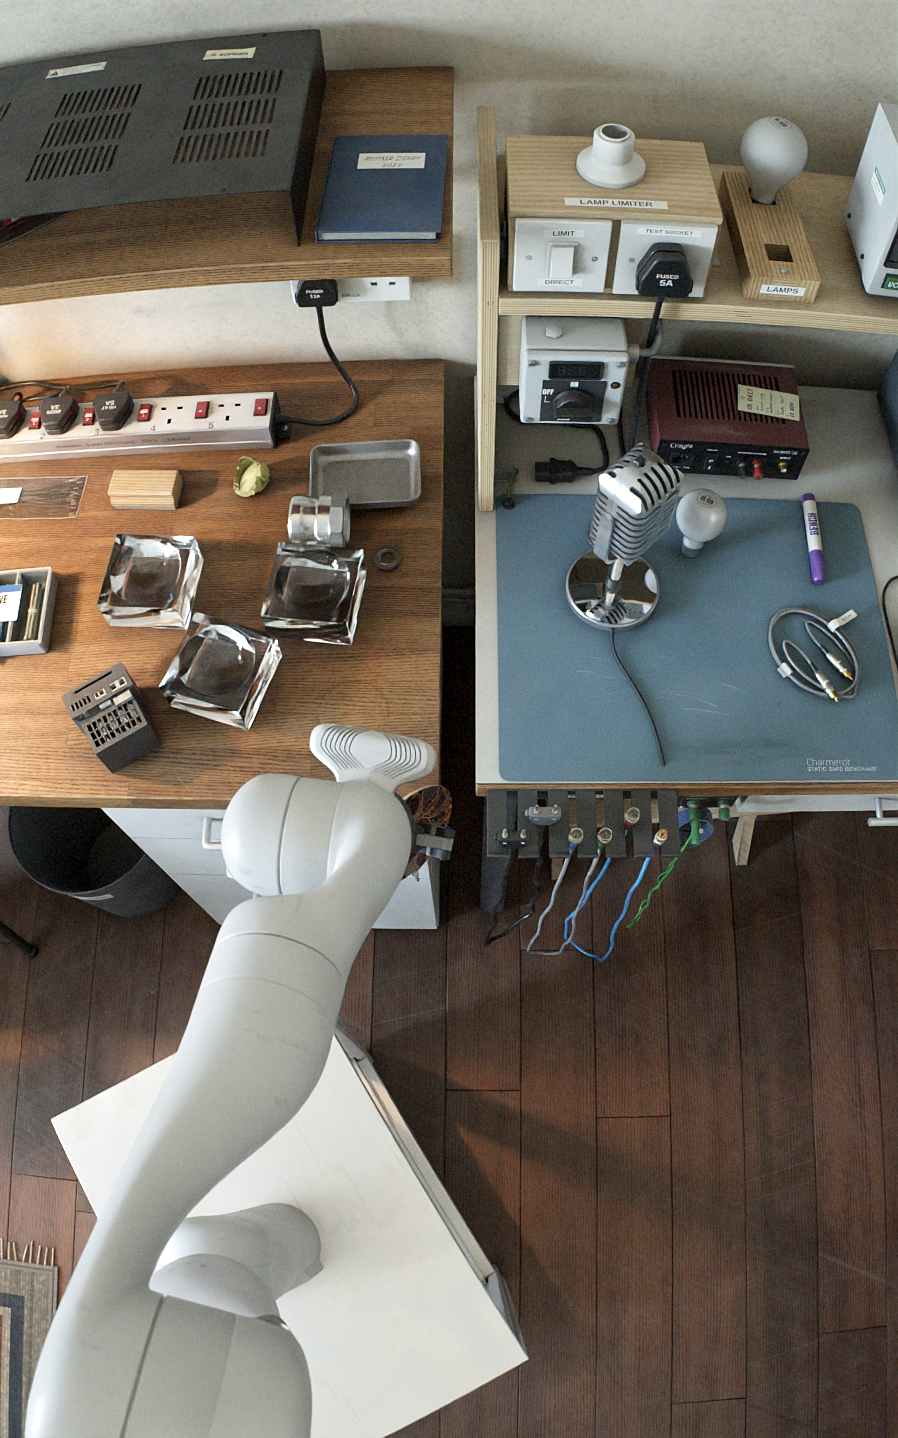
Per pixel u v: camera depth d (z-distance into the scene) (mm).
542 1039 1718
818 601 1190
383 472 1265
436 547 1235
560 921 1797
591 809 1103
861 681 1147
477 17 877
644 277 861
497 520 1245
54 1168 1645
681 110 970
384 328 1305
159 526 1262
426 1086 1693
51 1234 1599
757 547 1221
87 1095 1696
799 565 1210
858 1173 1598
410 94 910
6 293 827
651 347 953
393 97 909
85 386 1364
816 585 1198
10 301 837
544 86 953
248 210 844
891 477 1263
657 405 1225
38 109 837
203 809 1151
